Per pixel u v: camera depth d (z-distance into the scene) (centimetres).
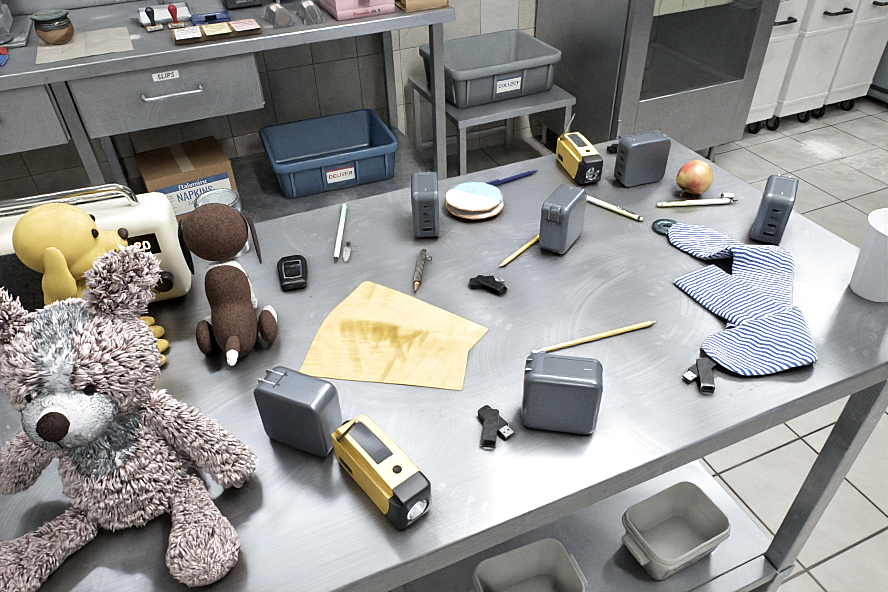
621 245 103.9
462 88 254.3
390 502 63.1
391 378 81.9
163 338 89.3
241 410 78.5
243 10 222.2
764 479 173.4
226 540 60.4
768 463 177.4
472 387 80.4
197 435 64.8
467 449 73.0
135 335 57.3
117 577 62.2
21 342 53.1
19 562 59.1
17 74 177.8
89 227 73.9
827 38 312.7
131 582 61.8
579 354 84.5
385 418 76.9
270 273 100.7
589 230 107.6
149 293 57.2
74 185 266.9
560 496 67.9
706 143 294.6
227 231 80.3
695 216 110.1
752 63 277.8
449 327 89.3
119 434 60.6
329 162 244.6
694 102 277.3
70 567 63.1
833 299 91.8
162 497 65.2
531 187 119.6
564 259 101.3
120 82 190.9
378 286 97.0
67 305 56.0
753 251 95.7
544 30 299.0
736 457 179.3
